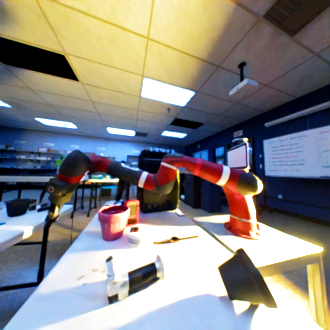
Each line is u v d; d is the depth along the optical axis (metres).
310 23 1.276
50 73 2.065
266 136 3.038
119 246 0.451
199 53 1.640
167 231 0.576
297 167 2.127
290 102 2.613
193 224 0.664
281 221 2.188
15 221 0.630
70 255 0.396
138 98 2.700
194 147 6.457
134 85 2.294
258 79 2.053
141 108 3.126
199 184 2.883
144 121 3.936
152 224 0.647
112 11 1.235
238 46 1.534
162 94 2.530
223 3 1.151
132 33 1.423
